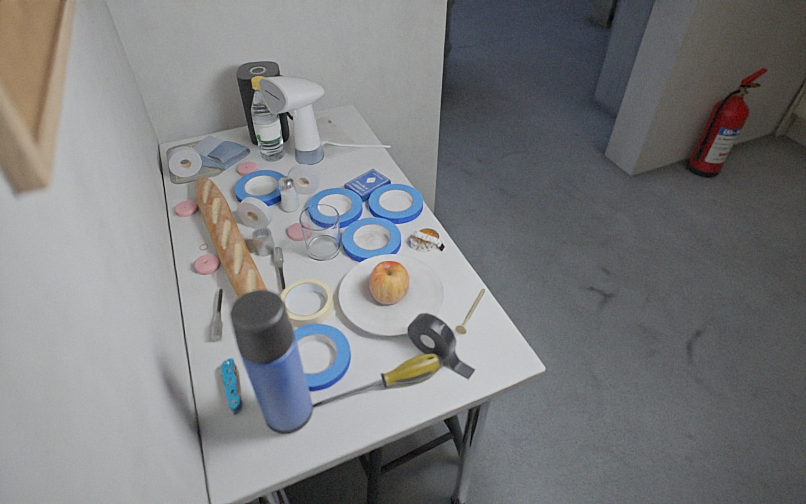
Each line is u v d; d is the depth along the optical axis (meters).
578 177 2.480
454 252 1.062
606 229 2.203
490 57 3.499
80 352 0.404
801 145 2.717
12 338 0.304
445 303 0.961
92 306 0.465
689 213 2.288
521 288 1.949
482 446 1.493
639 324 1.827
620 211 2.293
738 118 2.262
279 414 0.723
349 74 1.526
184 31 1.260
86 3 0.888
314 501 1.374
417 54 1.578
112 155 0.744
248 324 0.597
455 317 0.937
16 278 0.331
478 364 0.863
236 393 0.799
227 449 0.750
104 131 0.736
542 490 1.402
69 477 0.324
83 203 0.530
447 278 1.008
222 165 1.263
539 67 3.390
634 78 2.309
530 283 1.968
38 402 0.312
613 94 2.876
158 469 0.519
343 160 1.304
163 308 0.796
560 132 2.785
